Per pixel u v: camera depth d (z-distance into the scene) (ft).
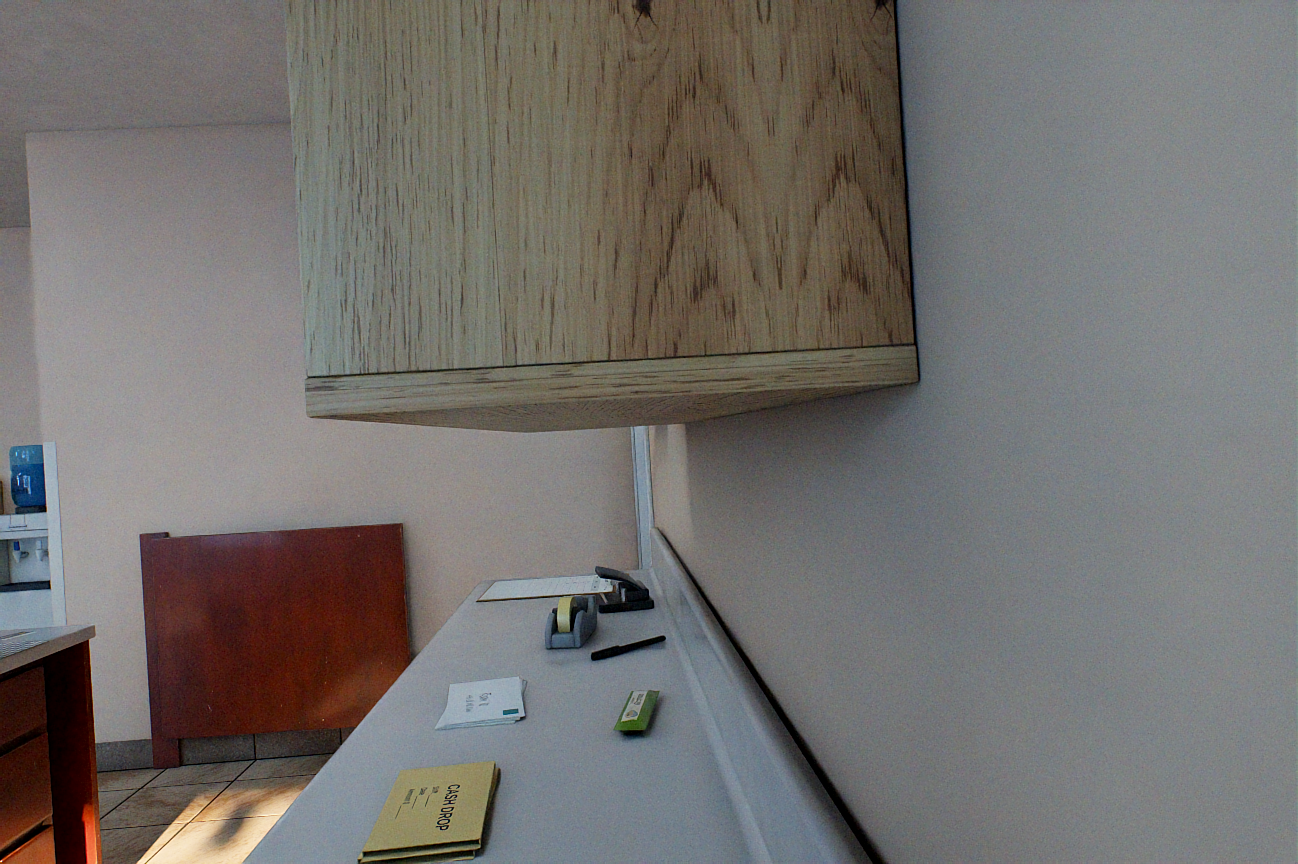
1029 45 0.815
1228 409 0.585
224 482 10.790
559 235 1.107
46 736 6.921
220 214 10.798
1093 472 0.751
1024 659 0.898
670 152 1.116
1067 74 0.754
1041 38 0.793
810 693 1.896
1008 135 0.865
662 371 1.114
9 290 14.743
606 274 1.110
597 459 11.063
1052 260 0.797
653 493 7.462
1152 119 0.645
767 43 1.123
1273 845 0.568
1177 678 0.655
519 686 3.590
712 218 1.118
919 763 1.232
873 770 1.458
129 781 10.310
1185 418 0.629
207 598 10.605
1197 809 0.642
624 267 1.112
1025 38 0.821
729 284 1.119
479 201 1.101
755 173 1.122
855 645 1.521
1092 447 0.750
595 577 6.324
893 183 1.133
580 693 3.504
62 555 10.668
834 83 1.128
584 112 1.109
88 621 10.688
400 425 10.919
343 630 10.642
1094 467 0.749
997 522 0.941
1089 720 0.781
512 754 2.862
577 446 11.049
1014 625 0.916
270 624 10.622
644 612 5.032
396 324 1.094
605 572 5.163
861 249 1.130
